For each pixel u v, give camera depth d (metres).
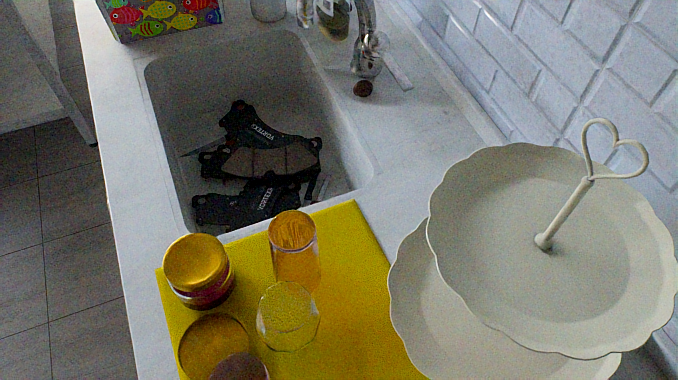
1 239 1.695
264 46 0.982
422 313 0.602
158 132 0.800
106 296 1.580
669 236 0.473
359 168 0.839
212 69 0.975
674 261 0.458
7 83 1.817
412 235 0.651
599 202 0.512
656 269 0.462
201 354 0.588
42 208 1.772
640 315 0.436
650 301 0.443
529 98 0.683
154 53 0.913
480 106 0.799
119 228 0.693
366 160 0.788
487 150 0.535
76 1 1.003
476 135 0.807
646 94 0.508
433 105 0.846
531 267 0.468
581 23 0.558
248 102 1.079
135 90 0.855
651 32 0.482
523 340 0.416
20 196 1.800
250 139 0.976
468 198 0.513
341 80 0.879
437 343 0.581
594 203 0.513
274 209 0.895
